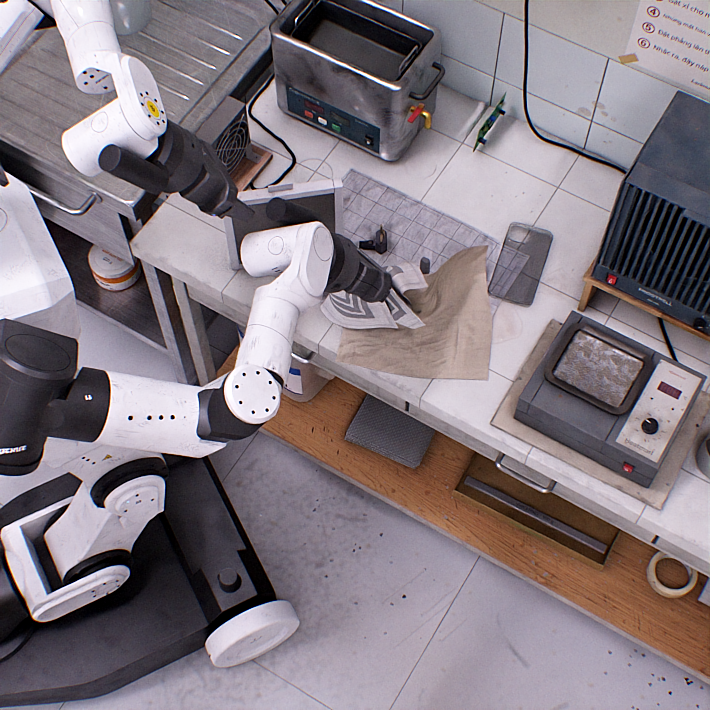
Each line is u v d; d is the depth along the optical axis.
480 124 2.219
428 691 2.504
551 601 2.597
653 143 1.719
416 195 2.141
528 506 2.508
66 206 2.134
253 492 2.721
